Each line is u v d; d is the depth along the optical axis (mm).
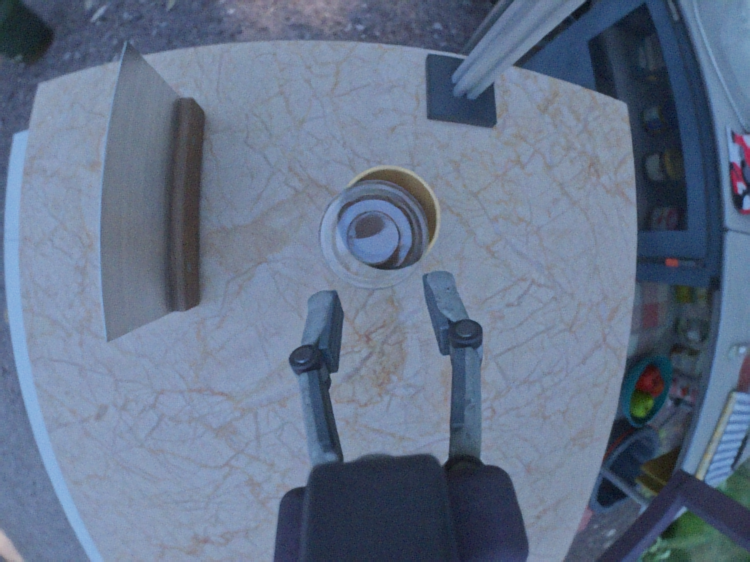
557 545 332
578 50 594
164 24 892
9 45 591
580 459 318
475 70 208
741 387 356
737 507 120
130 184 150
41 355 226
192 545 261
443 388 283
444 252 274
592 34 534
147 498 251
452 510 58
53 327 227
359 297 267
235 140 244
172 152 200
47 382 228
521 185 280
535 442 304
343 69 251
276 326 260
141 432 247
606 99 289
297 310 261
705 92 309
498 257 281
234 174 246
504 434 297
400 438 281
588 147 289
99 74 216
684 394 684
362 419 275
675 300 764
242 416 260
